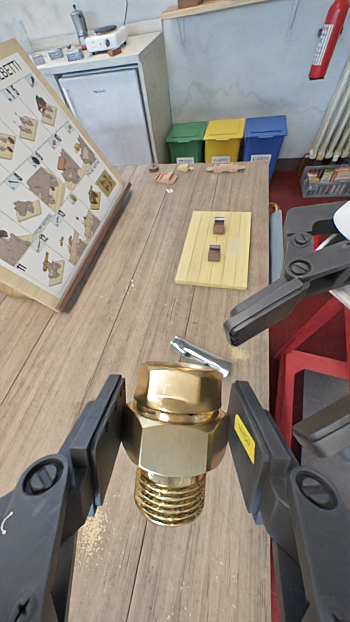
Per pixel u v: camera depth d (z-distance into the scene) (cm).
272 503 5.9
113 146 158.4
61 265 43.9
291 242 10.9
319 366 92.9
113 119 143.7
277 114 165.1
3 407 35.2
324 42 126.4
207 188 60.2
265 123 155.7
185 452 7.5
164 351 36.7
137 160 163.4
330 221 11.1
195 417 8.1
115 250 51.7
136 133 147.9
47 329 42.2
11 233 37.2
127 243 52.5
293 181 187.8
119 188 60.3
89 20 145.1
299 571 5.5
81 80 130.0
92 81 129.2
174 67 155.2
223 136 155.1
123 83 126.9
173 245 50.0
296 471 5.8
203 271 43.2
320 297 126.5
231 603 21.9
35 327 42.8
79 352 38.7
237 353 34.9
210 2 121.3
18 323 43.9
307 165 189.7
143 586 23.2
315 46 134.6
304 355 96.1
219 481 26.8
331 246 9.6
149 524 25.6
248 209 53.3
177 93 166.8
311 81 147.2
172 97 169.5
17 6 147.0
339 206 11.0
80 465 6.1
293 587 5.2
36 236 40.5
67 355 38.7
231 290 41.4
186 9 120.7
